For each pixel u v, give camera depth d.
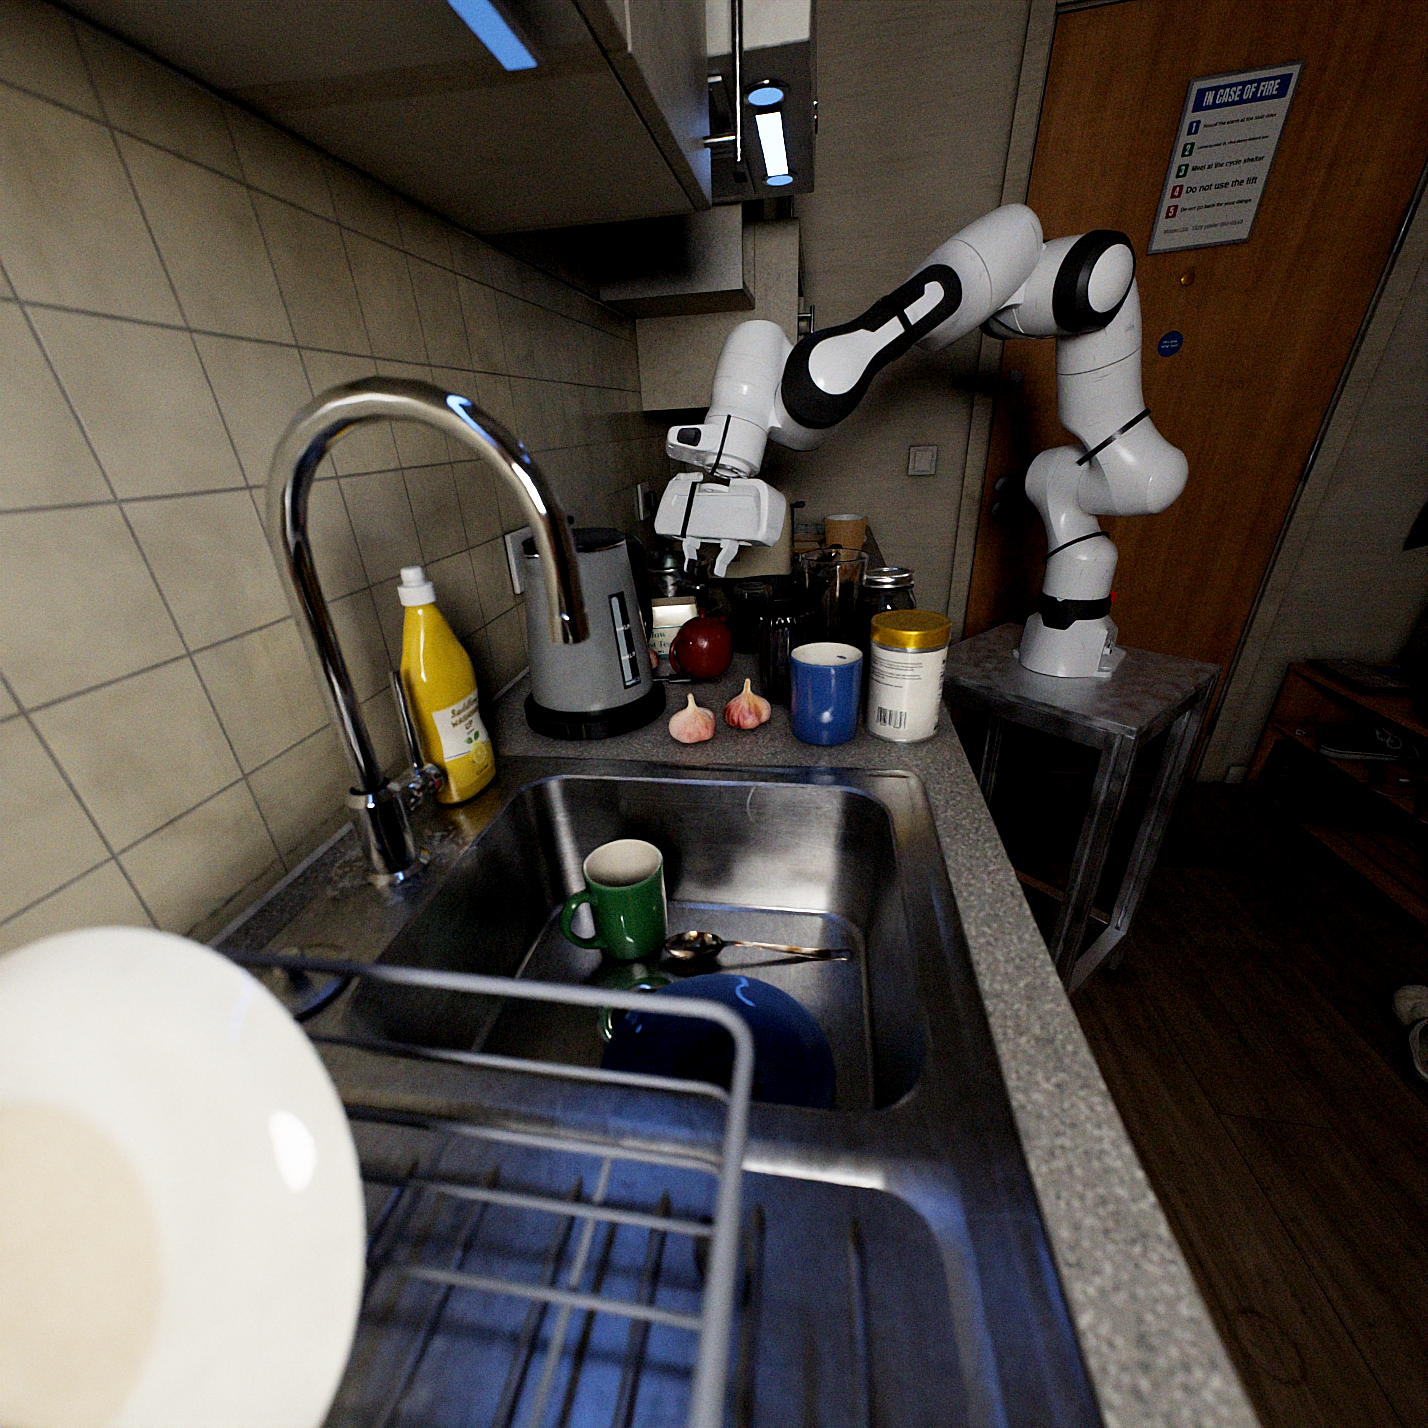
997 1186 0.296
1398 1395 0.890
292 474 0.382
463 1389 0.248
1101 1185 0.297
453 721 0.594
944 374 1.833
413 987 0.475
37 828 0.361
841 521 1.439
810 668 0.662
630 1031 0.540
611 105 0.495
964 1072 0.347
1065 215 1.642
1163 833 1.343
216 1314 0.178
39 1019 0.196
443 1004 0.510
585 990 0.258
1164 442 0.972
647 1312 0.245
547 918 0.690
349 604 0.592
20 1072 0.192
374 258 0.613
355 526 0.596
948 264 0.775
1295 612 1.976
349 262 0.582
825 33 1.563
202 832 0.455
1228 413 1.776
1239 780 2.232
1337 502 1.833
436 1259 0.285
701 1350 0.158
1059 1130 0.319
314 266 0.543
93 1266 0.180
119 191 0.399
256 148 0.490
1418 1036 1.340
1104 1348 0.248
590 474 1.207
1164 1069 1.303
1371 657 2.004
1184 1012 1.421
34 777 0.359
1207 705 1.208
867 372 0.733
